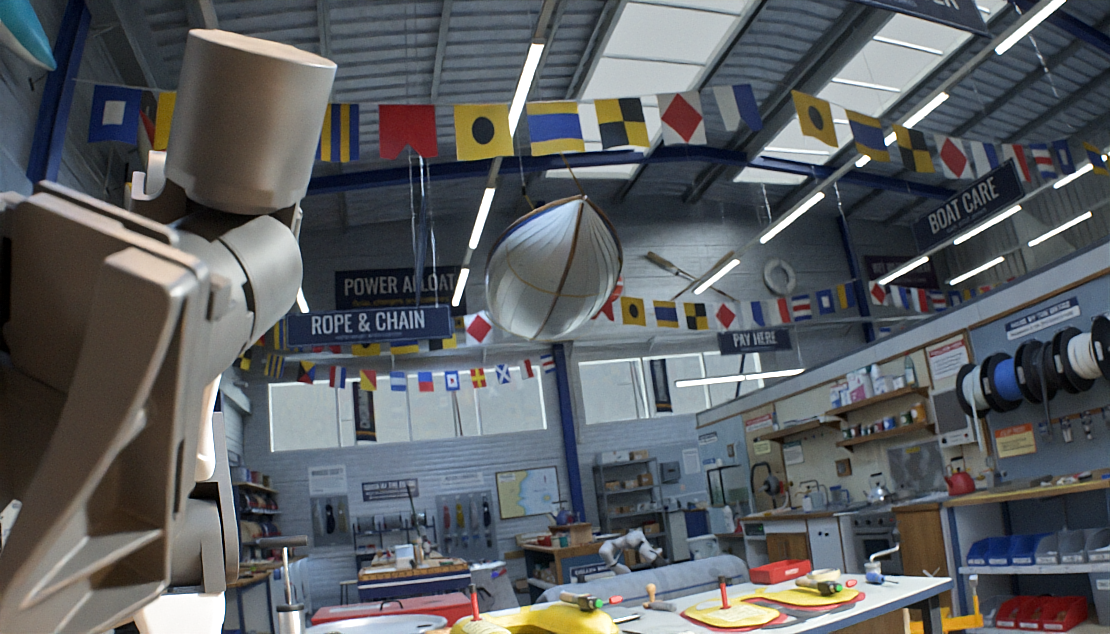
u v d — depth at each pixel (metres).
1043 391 3.015
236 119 0.202
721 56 8.576
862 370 4.821
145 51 5.478
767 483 6.255
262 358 9.772
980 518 3.614
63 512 0.124
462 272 8.910
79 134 4.128
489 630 1.443
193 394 0.159
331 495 9.883
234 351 0.218
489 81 8.112
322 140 3.989
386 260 11.105
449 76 7.805
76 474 0.128
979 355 3.847
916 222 6.031
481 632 1.448
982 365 3.513
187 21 5.706
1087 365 2.815
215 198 0.211
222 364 0.211
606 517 10.439
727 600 1.874
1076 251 3.116
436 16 6.714
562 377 11.168
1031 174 11.819
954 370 4.061
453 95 8.218
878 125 5.273
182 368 0.147
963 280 14.004
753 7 7.182
